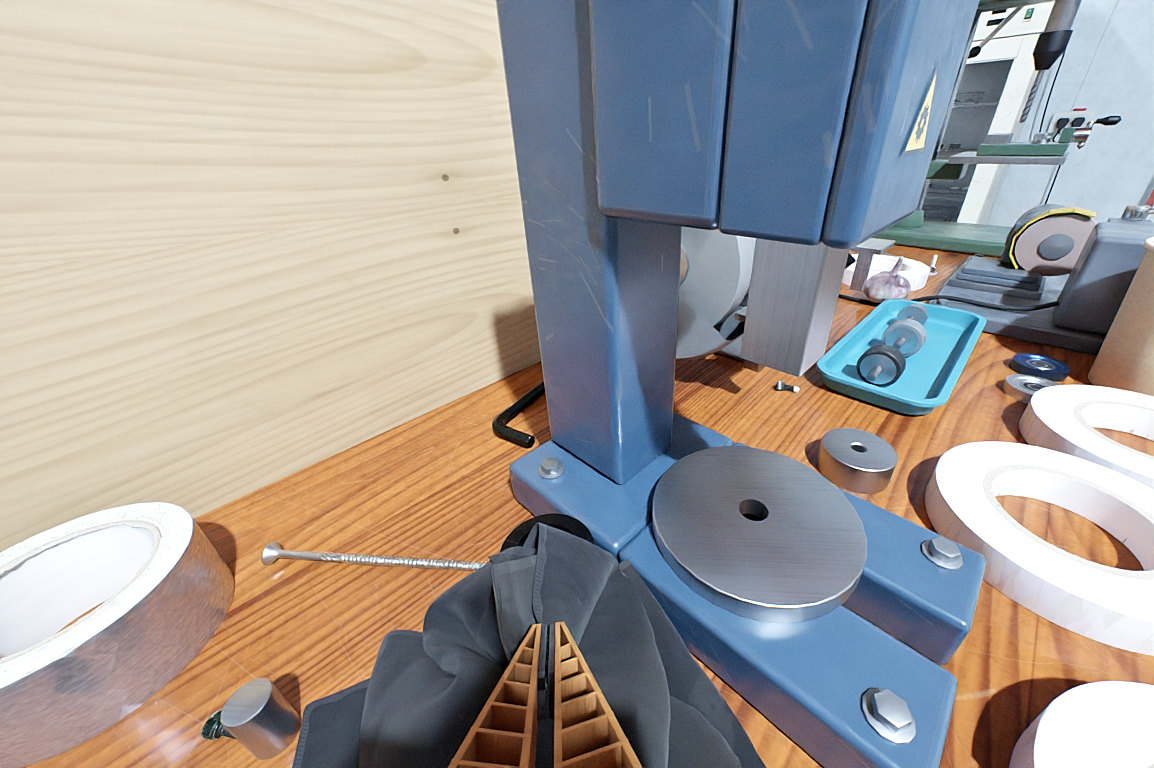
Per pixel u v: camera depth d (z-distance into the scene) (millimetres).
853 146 113
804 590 195
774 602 191
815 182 122
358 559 265
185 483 303
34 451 248
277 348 317
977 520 253
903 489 308
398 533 290
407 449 368
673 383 279
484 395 440
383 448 370
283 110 277
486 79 362
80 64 217
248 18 254
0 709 171
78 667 183
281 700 185
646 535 239
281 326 314
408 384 400
